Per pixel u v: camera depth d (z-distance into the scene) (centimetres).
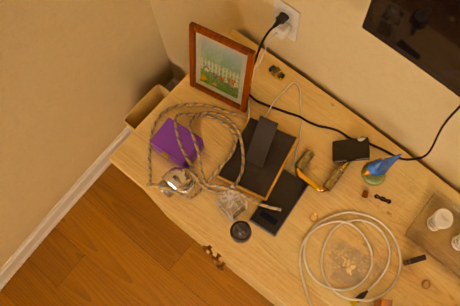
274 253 103.6
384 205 106.4
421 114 95.8
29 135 137.4
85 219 188.3
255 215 104.6
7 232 161.6
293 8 95.1
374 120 111.7
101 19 129.7
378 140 110.2
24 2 101.4
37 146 144.7
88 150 174.5
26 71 118.0
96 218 188.5
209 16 124.9
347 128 110.9
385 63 90.0
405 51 71.4
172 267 184.1
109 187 191.7
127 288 181.9
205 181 100.9
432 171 112.0
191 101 112.2
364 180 107.5
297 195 105.8
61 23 117.0
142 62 164.9
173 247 186.0
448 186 107.7
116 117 176.0
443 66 68.0
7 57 108.7
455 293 101.7
